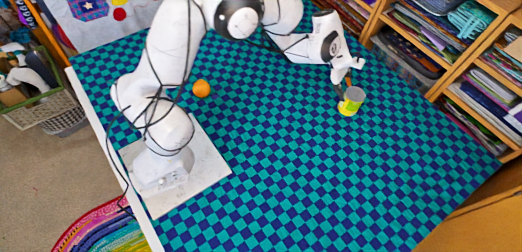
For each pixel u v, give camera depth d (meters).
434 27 1.247
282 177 1.055
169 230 0.945
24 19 1.538
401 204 1.023
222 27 0.600
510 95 1.123
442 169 1.100
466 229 1.238
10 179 1.836
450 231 1.323
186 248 0.920
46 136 2.000
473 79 1.212
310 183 1.048
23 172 1.863
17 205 1.757
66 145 1.972
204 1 0.626
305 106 1.222
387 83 1.307
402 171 1.088
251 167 1.070
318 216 0.989
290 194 1.024
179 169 0.971
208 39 1.399
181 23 0.605
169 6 0.601
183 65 0.664
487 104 1.187
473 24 1.102
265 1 0.667
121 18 1.600
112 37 1.652
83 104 1.182
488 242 1.170
